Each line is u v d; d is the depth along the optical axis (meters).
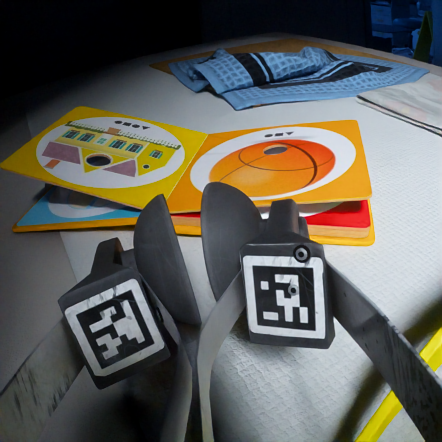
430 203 0.227
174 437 0.056
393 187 0.247
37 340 0.174
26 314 0.189
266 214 0.217
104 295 0.090
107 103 0.490
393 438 0.115
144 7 1.564
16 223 0.261
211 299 0.186
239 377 0.148
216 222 0.107
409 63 0.540
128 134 0.288
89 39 1.531
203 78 0.468
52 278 0.212
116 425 0.135
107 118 0.304
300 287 0.086
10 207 0.290
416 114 0.327
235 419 0.133
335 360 0.148
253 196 0.214
